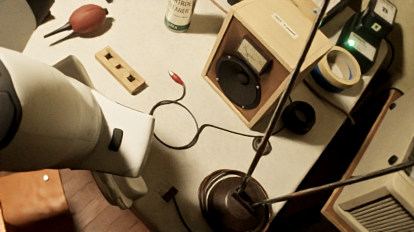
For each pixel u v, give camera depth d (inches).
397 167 9.81
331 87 26.50
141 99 22.44
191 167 21.19
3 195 42.38
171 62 24.37
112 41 23.93
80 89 11.21
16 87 7.04
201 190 20.43
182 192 20.32
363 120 40.16
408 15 30.25
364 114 42.03
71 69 14.85
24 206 42.59
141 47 24.32
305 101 25.91
